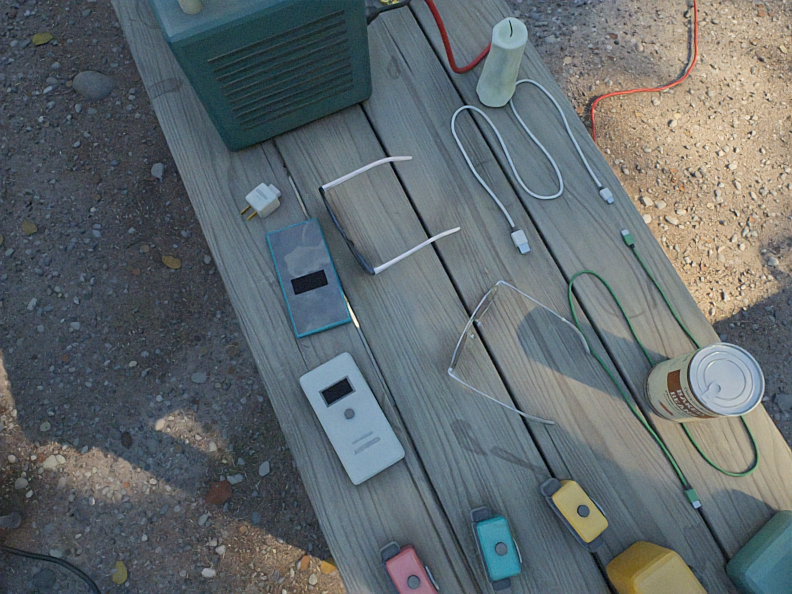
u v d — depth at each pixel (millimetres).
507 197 734
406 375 670
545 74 785
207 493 1393
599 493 633
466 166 746
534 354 677
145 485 1401
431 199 733
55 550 1362
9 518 1341
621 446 647
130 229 1589
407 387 666
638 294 697
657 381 630
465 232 720
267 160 749
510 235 719
